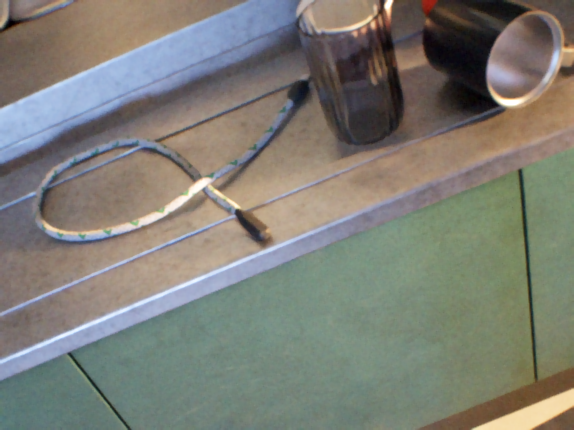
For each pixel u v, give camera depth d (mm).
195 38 717
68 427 1083
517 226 1013
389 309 1068
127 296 581
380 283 1028
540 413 1378
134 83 735
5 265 654
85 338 586
